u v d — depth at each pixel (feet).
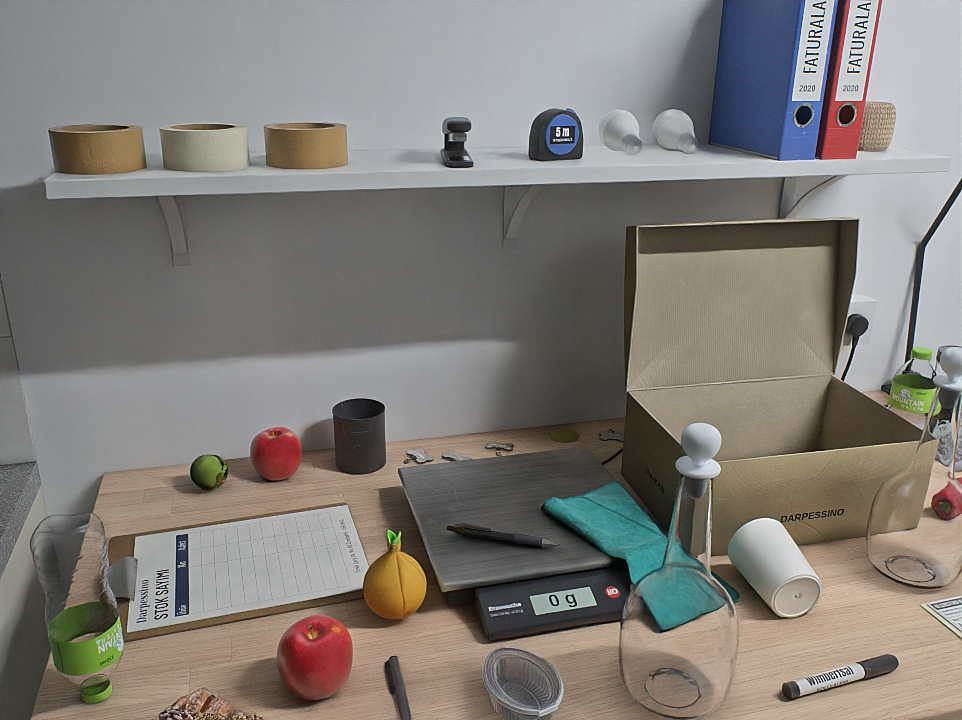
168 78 3.793
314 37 3.892
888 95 4.782
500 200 4.397
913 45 4.714
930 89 4.839
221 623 3.221
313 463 4.447
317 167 3.507
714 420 4.390
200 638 3.151
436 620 3.267
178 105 3.842
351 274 4.326
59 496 4.328
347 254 4.284
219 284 4.169
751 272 4.259
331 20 3.886
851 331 5.020
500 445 4.644
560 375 4.854
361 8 3.902
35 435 4.189
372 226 4.268
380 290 4.396
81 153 3.260
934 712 2.856
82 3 3.607
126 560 3.536
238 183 3.333
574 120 3.812
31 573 3.973
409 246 4.355
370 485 4.238
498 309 4.609
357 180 3.451
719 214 4.762
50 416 4.176
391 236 4.312
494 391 4.778
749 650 3.132
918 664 3.074
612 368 4.929
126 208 3.936
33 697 3.841
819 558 3.696
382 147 4.145
